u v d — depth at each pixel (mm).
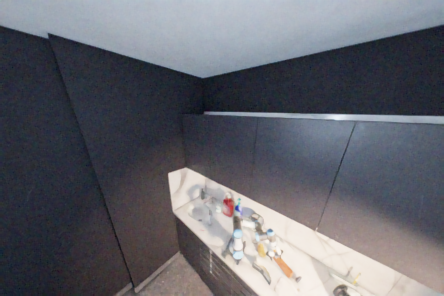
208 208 1936
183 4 541
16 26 725
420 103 694
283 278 1102
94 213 1241
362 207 682
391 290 946
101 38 819
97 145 1060
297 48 863
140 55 1050
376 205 645
